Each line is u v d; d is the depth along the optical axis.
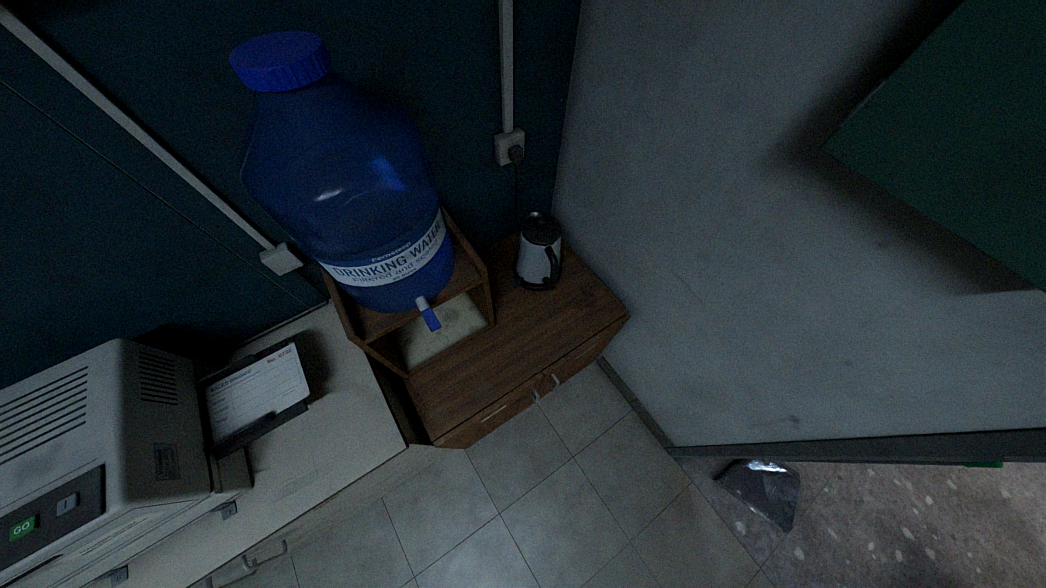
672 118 0.566
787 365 0.613
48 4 0.275
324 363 0.741
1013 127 0.228
